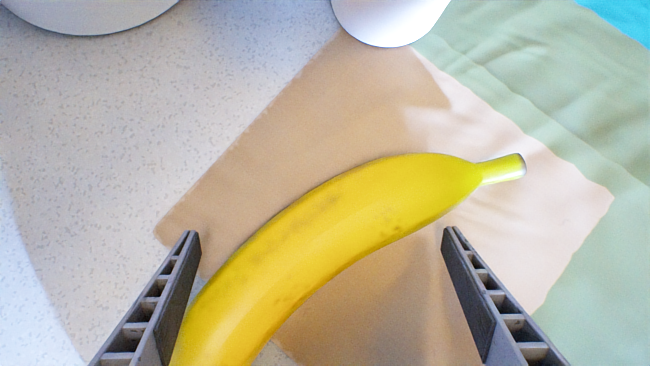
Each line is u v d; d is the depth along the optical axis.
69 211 0.186
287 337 0.174
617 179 0.190
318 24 0.209
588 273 0.181
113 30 0.202
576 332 0.176
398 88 0.201
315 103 0.199
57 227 0.185
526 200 0.189
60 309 0.177
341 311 0.177
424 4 0.168
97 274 0.180
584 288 0.180
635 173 0.190
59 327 0.175
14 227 0.184
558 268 0.182
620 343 0.175
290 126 0.196
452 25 0.209
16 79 0.201
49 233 0.184
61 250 0.182
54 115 0.197
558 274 0.181
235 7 0.211
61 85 0.200
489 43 0.207
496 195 0.189
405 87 0.201
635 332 0.176
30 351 0.173
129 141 0.194
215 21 0.209
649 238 0.185
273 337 0.174
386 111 0.198
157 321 0.123
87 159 0.192
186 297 0.148
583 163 0.192
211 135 0.195
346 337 0.174
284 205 0.187
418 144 0.194
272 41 0.207
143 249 0.183
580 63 0.205
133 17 0.199
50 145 0.193
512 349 0.114
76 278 0.180
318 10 0.211
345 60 0.204
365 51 0.205
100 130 0.195
